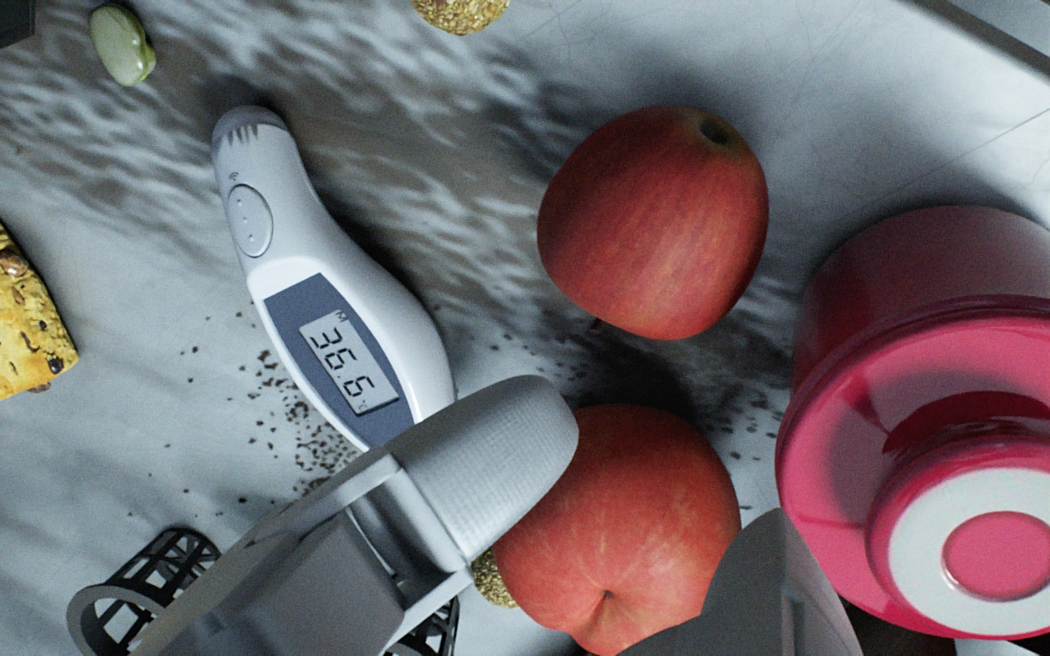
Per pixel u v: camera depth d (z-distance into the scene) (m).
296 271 0.328
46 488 0.464
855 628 0.383
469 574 0.173
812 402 0.259
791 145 0.320
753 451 0.376
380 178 0.354
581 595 0.324
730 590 0.131
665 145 0.275
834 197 0.325
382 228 0.363
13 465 0.461
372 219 0.363
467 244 0.359
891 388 0.250
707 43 0.311
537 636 0.443
